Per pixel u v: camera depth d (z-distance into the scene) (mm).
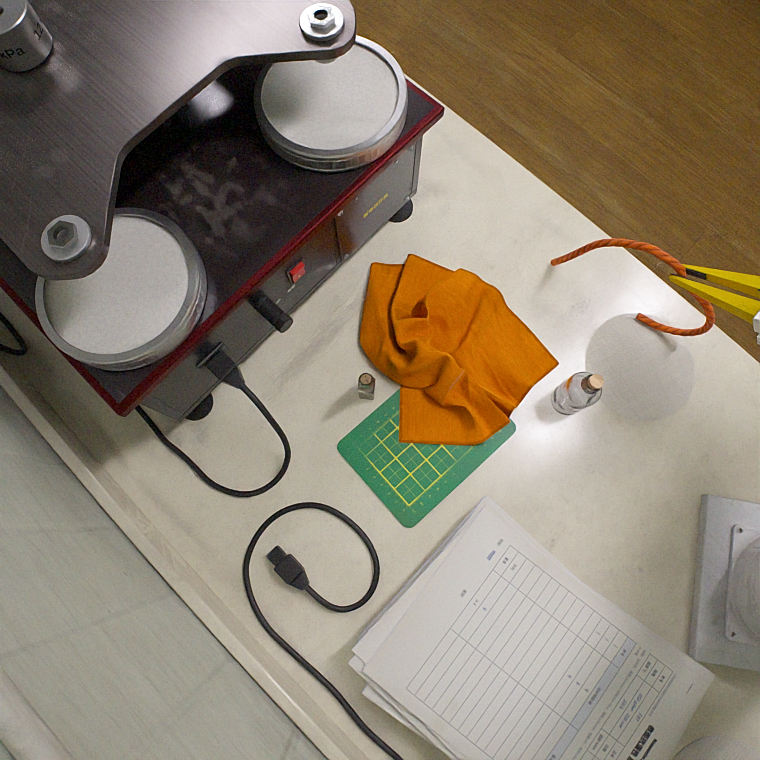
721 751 565
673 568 613
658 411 653
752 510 611
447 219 718
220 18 450
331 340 680
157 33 447
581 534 623
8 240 403
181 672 448
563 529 625
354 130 517
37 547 422
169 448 645
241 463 646
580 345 676
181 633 506
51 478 545
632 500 632
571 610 560
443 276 697
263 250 512
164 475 643
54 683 317
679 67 1853
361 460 643
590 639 553
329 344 679
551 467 642
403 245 710
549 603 562
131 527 580
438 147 744
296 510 632
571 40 1881
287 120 520
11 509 435
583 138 1783
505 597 564
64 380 671
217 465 645
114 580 483
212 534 627
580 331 681
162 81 435
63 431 628
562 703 539
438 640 554
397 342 641
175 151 535
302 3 453
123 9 454
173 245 490
